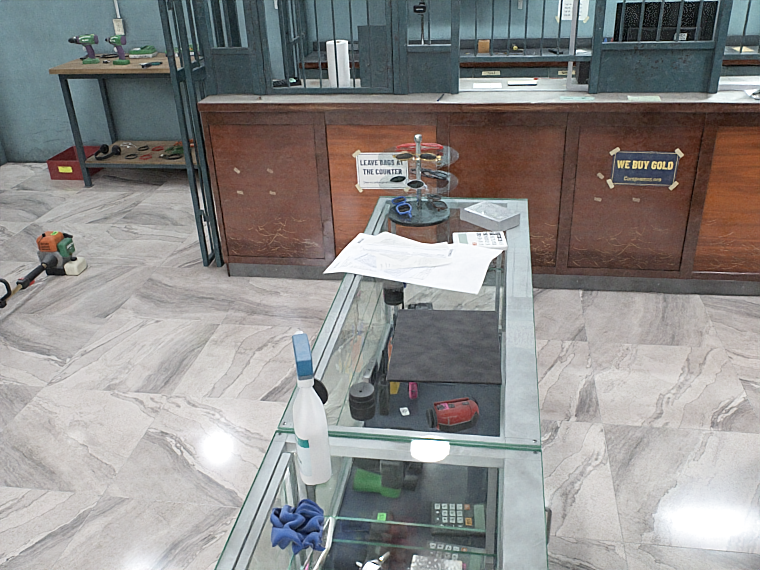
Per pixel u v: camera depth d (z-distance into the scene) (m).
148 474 2.662
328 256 3.891
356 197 3.715
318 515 1.155
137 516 2.477
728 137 3.291
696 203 3.445
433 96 3.510
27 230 4.817
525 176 3.524
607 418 2.846
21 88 5.862
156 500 2.543
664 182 3.430
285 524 1.124
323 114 3.527
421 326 1.682
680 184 3.425
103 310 3.791
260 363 3.288
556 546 2.292
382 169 3.620
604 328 3.441
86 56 5.502
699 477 2.539
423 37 5.055
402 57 3.486
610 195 3.503
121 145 5.769
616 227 3.573
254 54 3.591
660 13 3.243
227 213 3.876
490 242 2.059
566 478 2.560
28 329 3.645
